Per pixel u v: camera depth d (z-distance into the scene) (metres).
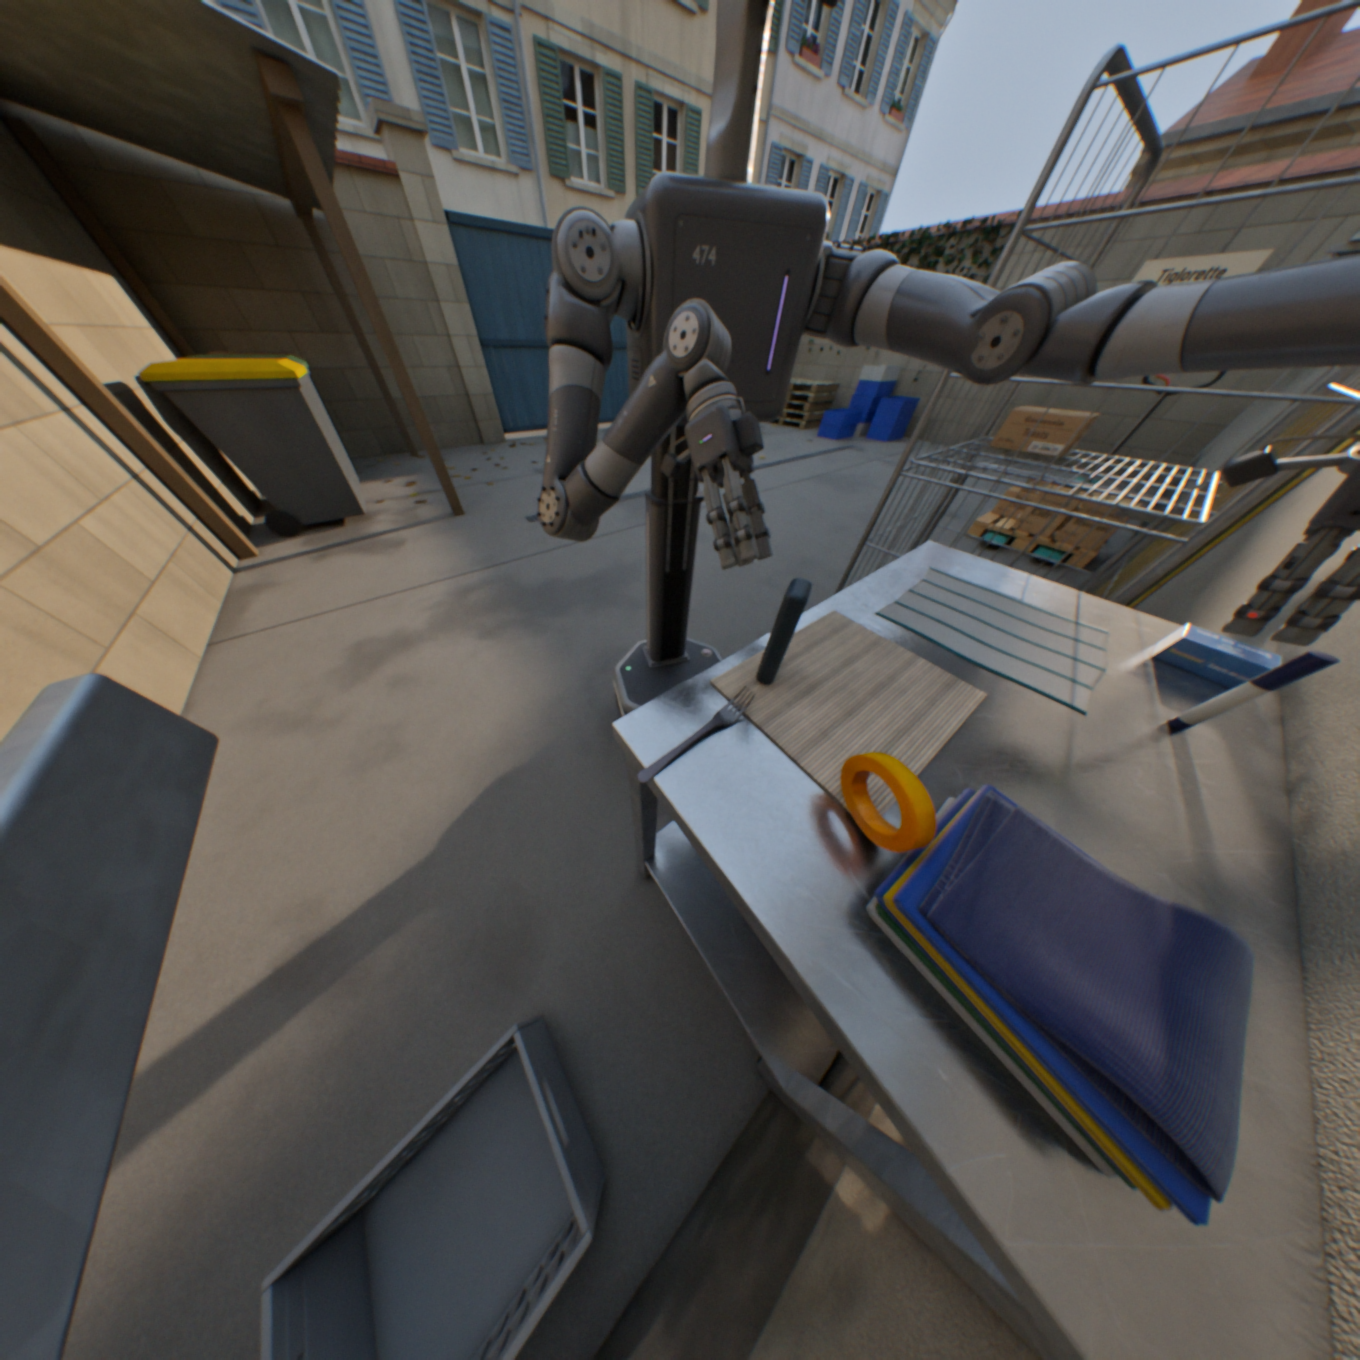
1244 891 0.305
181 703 1.459
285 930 0.922
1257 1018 0.247
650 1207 0.635
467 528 2.881
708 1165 0.669
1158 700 0.471
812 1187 0.466
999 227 4.426
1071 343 0.357
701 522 3.062
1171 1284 0.176
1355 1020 0.232
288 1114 0.705
